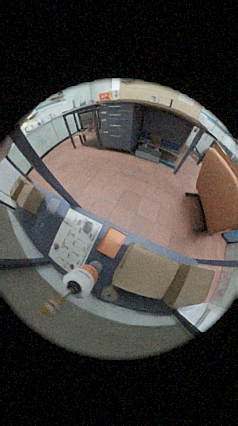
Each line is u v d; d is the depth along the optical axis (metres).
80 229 0.522
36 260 0.318
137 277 0.304
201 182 0.505
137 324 0.225
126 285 0.292
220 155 0.161
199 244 0.635
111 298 0.337
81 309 0.243
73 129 1.271
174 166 0.942
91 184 0.821
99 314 0.257
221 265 0.204
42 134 0.672
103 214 0.723
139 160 0.957
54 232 0.511
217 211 0.341
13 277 0.107
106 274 0.443
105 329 0.158
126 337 0.121
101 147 1.078
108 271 0.449
